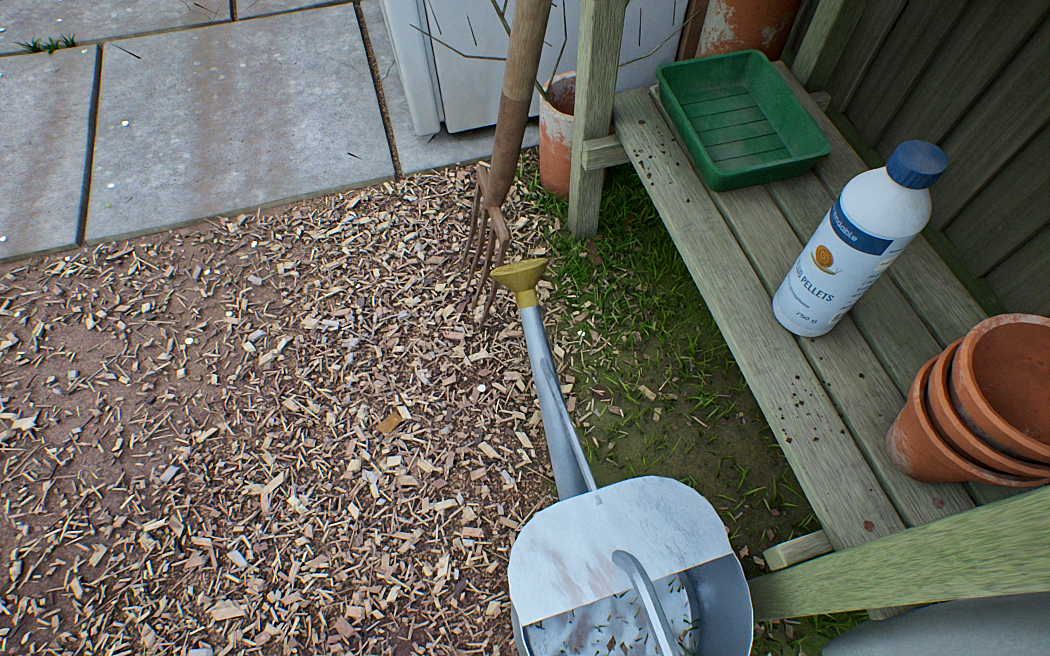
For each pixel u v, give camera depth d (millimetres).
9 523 837
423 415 918
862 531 557
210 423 911
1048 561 284
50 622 774
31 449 892
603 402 924
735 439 891
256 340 985
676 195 772
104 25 1412
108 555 814
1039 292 765
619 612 764
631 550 565
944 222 872
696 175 790
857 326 682
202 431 905
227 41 1383
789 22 897
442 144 1203
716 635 667
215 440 892
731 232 759
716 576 662
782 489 851
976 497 576
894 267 711
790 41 1099
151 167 1177
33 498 851
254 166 1177
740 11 876
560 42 1058
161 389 940
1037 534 285
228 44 1377
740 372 932
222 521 832
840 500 571
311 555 810
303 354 961
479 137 1213
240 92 1291
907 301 698
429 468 862
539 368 701
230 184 1153
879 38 900
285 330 995
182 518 840
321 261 1070
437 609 779
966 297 689
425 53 1005
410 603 778
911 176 463
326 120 1244
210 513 835
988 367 510
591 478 603
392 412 911
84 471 874
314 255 1061
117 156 1194
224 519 840
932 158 465
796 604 560
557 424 717
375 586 781
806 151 781
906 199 481
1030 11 691
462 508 840
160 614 774
